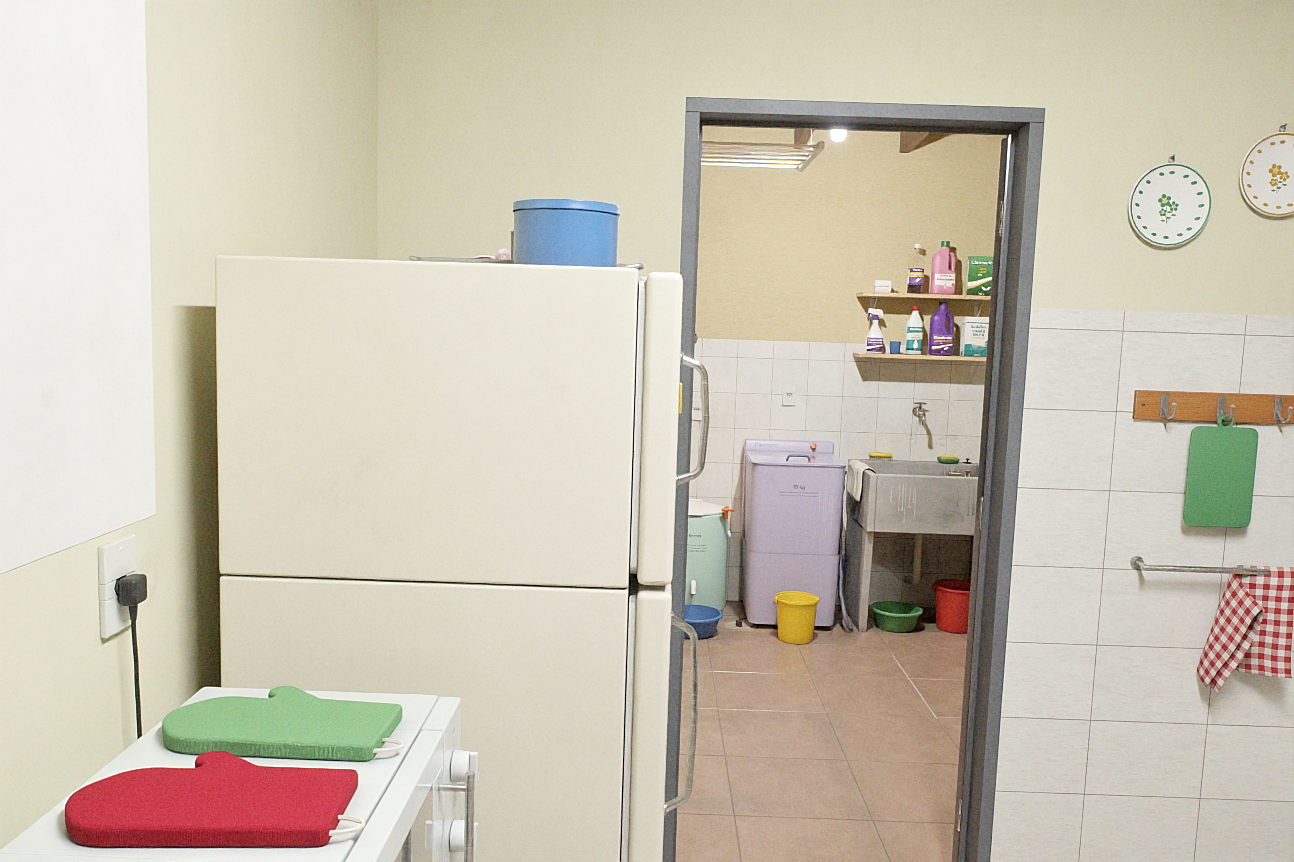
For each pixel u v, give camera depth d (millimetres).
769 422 5677
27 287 622
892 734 3954
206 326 1560
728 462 5705
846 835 3156
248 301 1414
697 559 5305
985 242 5557
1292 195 2434
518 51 2427
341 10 2152
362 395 1427
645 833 1493
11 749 1114
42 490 644
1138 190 2428
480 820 1494
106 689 1306
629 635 1473
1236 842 2621
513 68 2431
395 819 1035
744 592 5512
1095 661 2573
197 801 1009
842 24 2411
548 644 1463
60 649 1201
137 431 760
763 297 5604
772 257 5580
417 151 2455
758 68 2425
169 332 1443
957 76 2421
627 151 2450
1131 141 2433
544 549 1448
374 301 1412
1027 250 2464
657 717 1473
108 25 702
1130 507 2528
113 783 1041
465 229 2475
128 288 740
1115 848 2627
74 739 1237
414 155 2457
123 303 734
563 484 1437
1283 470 2514
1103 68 2415
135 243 748
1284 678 2572
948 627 5305
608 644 1462
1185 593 2551
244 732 1177
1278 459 2511
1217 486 2474
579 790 1487
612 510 1440
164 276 1423
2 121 593
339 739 1166
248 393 1428
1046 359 2491
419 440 1433
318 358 1422
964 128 2526
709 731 3926
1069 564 2546
